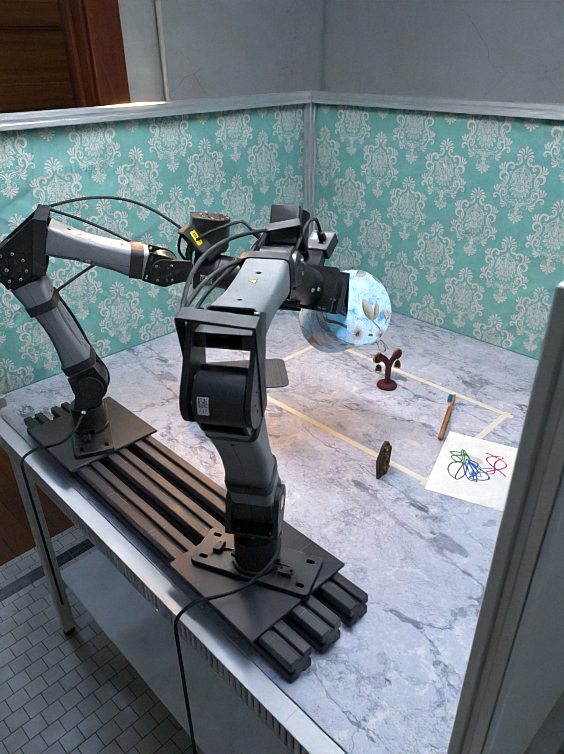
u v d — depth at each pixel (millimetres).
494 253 1525
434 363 1534
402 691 754
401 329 1721
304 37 2192
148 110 1398
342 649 808
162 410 1347
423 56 2008
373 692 754
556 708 1350
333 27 2212
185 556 897
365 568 933
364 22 2116
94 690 1635
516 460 374
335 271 933
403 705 738
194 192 1599
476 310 1623
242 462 722
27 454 1116
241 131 1638
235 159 1657
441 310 1706
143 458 1163
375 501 1070
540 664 527
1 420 1322
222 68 1985
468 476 1129
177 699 1377
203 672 1436
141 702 1604
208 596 814
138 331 1629
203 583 852
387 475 1135
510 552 406
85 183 1376
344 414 1325
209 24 1894
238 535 841
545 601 431
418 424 1287
